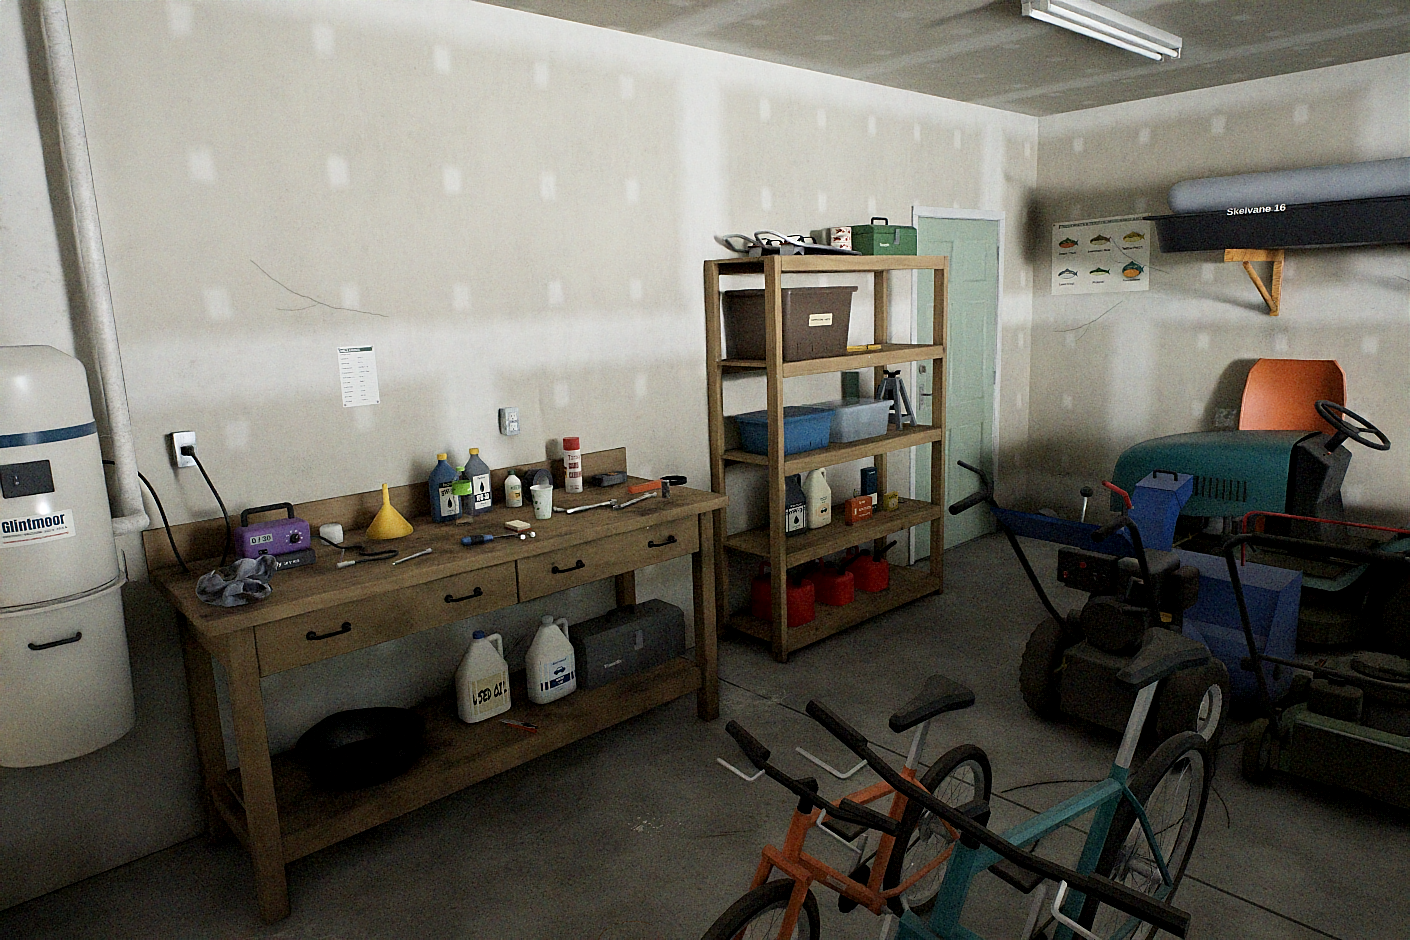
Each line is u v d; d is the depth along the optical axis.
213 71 2.682
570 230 3.578
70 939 2.442
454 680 3.463
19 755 2.270
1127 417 5.734
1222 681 3.111
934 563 4.892
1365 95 4.604
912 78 4.634
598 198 3.650
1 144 2.374
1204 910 2.402
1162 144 5.341
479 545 2.846
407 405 3.208
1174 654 1.717
